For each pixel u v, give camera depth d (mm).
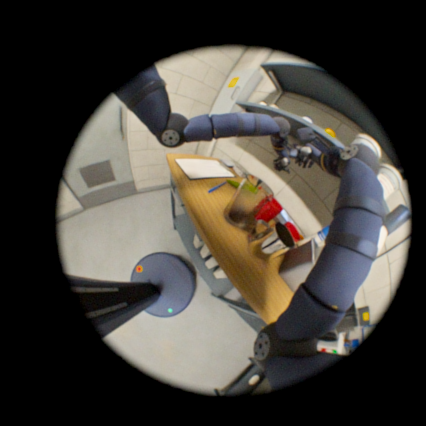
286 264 255
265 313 161
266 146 492
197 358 257
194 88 316
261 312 162
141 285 284
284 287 233
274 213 314
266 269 248
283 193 538
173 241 916
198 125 130
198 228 245
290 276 221
